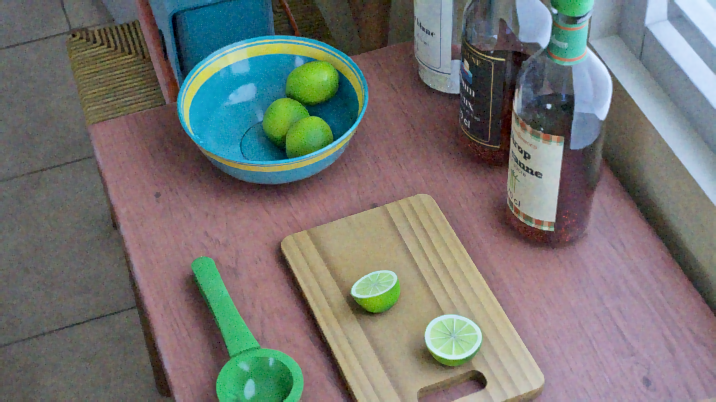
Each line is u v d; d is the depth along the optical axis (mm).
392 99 1335
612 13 1264
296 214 1229
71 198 2485
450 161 1271
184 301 1161
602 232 1201
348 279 1154
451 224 1214
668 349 1107
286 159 1268
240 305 1156
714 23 1097
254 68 1310
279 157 1270
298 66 1309
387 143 1291
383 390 1071
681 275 1163
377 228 1195
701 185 1141
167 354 1121
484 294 1137
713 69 1178
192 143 1301
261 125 1302
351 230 1194
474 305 1129
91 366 2211
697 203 1155
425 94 1339
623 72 1247
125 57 2057
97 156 1294
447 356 1065
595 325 1127
